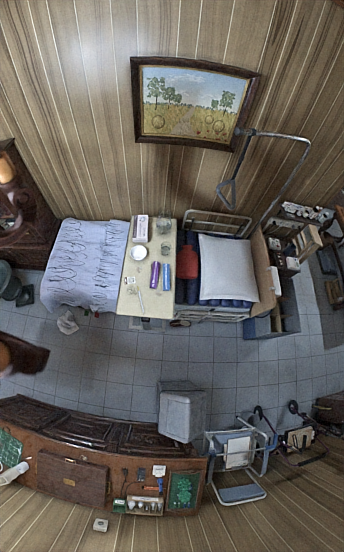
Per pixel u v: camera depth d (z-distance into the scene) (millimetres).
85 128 1052
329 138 803
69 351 2007
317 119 729
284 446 1084
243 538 400
